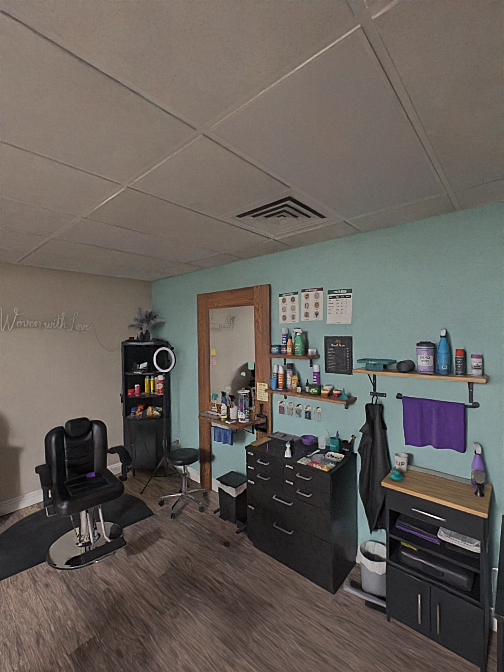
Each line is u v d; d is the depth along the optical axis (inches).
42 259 117.20
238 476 120.00
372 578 80.47
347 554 87.70
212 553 98.50
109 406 153.04
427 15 27.94
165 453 142.62
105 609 78.80
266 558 95.98
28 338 127.68
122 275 152.24
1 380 120.86
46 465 96.50
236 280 126.61
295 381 102.29
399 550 73.65
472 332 73.81
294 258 107.46
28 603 80.75
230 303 126.61
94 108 39.00
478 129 44.19
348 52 31.68
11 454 123.12
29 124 41.74
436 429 75.49
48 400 133.05
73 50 31.17
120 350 157.44
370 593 81.11
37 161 50.75
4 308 121.69
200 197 65.45
